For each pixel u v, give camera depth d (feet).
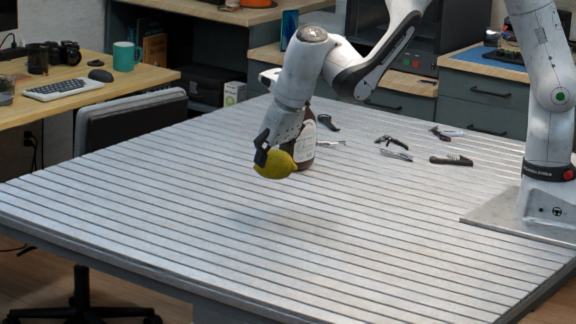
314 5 17.565
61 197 9.753
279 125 9.705
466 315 8.581
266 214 9.995
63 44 15.073
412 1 9.716
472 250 9.782
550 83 9.943
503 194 10.965
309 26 9.560
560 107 9.976
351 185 10.901
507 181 11.449
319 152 11.718
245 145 11.639
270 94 13.401
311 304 8.464
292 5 17.267
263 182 10.716
